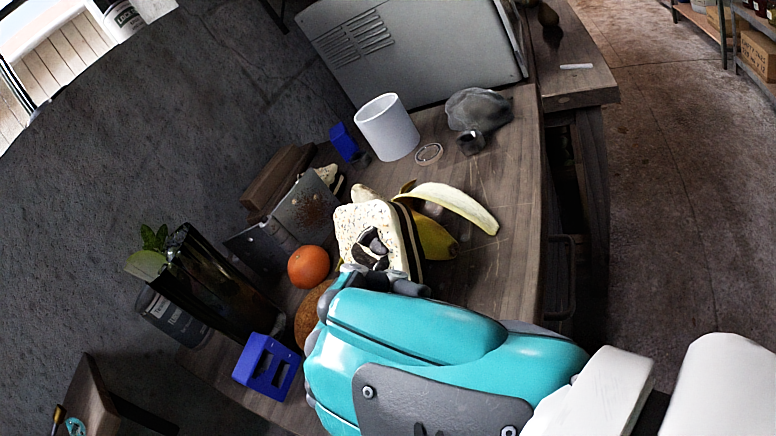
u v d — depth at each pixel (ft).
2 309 0.714
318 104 2.564
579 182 3.236
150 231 0.877
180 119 1.604
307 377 0.274
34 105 0.941
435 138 1.472
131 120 1.350
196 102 1.687
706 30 3.713
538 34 2.318
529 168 1.050
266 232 1.206
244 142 1.982
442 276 0.963
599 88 1.515
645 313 2.755
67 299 1.031
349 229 0.946
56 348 0.935
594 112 1.733
